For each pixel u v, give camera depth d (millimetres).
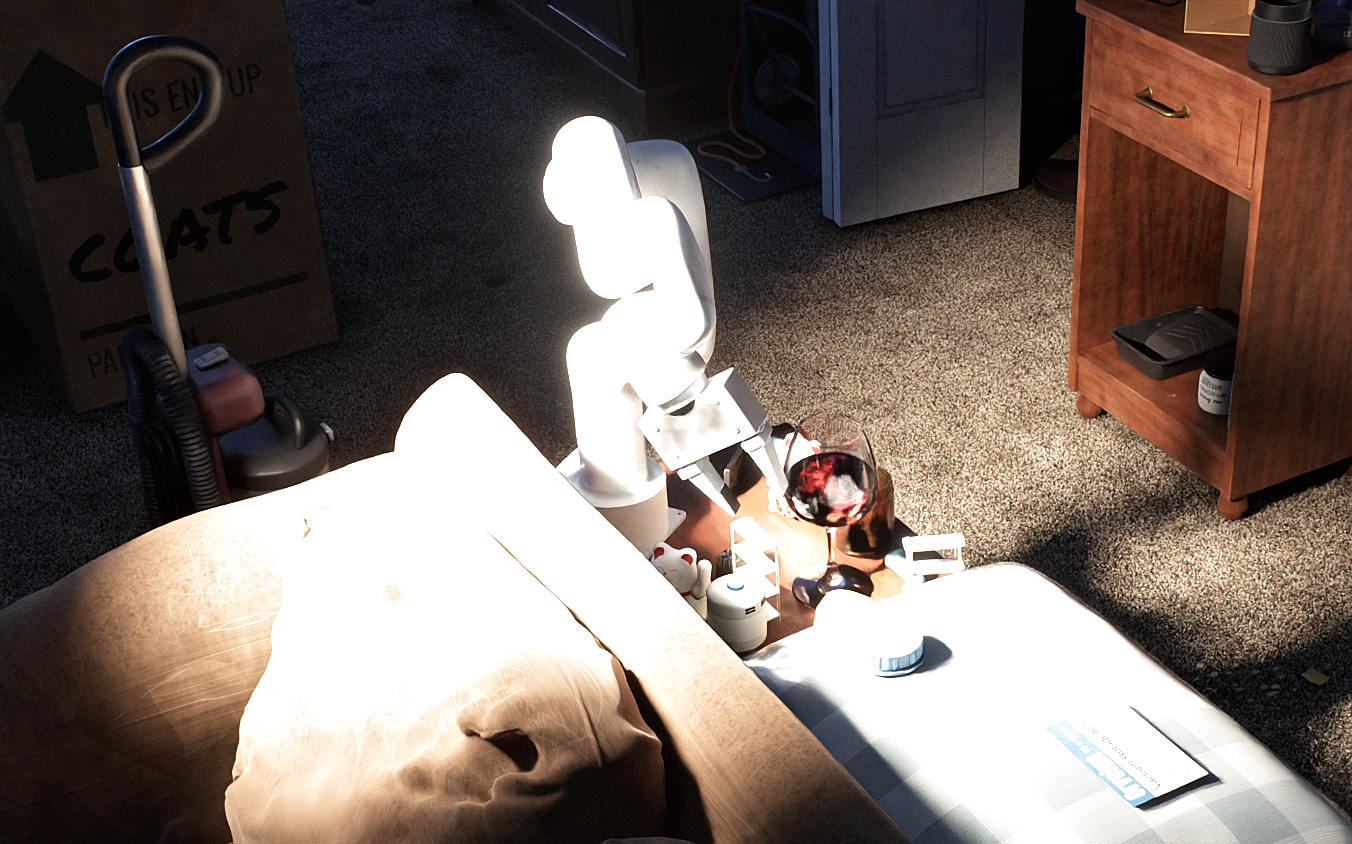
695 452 2265
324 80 5316
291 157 3917
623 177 2249
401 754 1866
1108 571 3367
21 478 3781
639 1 4745
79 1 3601
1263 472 3415
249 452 2692
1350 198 3210
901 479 3628
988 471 3622
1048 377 3877
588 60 5089
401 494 2104
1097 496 3539
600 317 4171
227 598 2220
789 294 4212
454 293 4293
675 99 4894
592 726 1748
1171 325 3691
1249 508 3485
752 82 4830
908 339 4031
